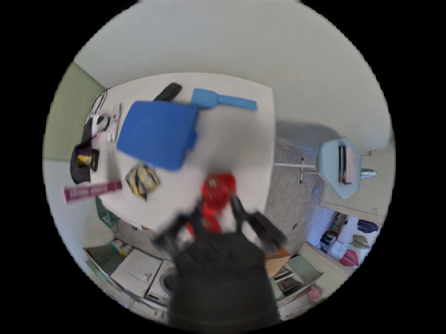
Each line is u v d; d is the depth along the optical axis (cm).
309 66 15.2
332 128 40.7
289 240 107.7
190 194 22.3
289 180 112.9
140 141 15.8
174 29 10.6
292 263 81.4
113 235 79.9
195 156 23.0
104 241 50.9
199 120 23.5
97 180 19.5
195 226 8.4
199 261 5.1
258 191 23.4
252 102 23.4
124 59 15.2
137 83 23.0
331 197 91.6
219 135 23.6
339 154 22.6
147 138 15.9
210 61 27.3
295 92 31.9
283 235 6.7
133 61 19.0
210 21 9.3
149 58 21.0
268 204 109.1
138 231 93.8
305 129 60.5
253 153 23.9
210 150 23.3
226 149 23.5
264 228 8.3
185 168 22.6
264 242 7.0
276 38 11.2
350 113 18.0
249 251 5.9
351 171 18.0
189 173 22.6
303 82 24.0
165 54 21.4
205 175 22.8
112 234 78.4
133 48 12.1
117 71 19.9
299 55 13.3
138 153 15.6
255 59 22.9
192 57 25.1
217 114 23.9
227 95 23.2
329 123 38.3
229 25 10.6
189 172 22.6
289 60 17.6
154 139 16.0
